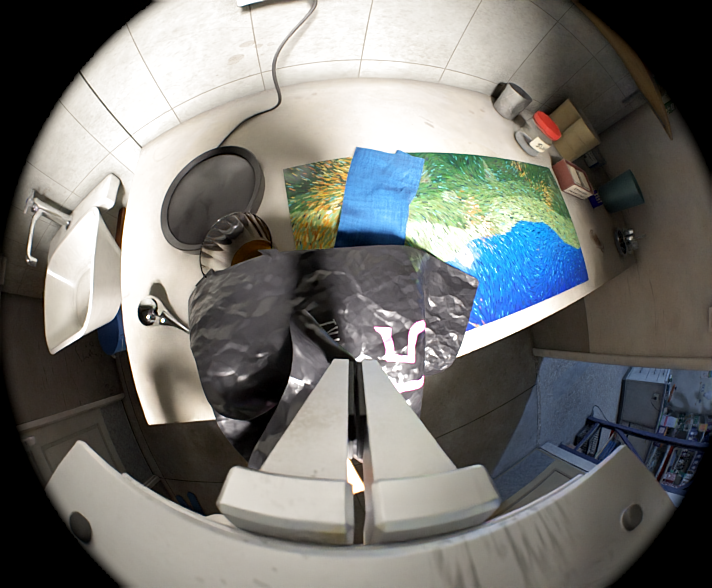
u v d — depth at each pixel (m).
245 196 0.261
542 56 0.177
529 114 0.400
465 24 0.160
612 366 1.504
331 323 0.198
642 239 0.405
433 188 0.314
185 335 0.252
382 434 0.052
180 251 0.257
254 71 0.232
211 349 0.146
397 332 0.219
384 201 0.290
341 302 0.208
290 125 0.293
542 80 0.263
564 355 1.006
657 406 0.839
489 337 0.313
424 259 0.279
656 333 0.384
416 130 0.324
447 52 0.250
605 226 0.415
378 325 0.217
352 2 0.124
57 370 0.317
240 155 0.264
